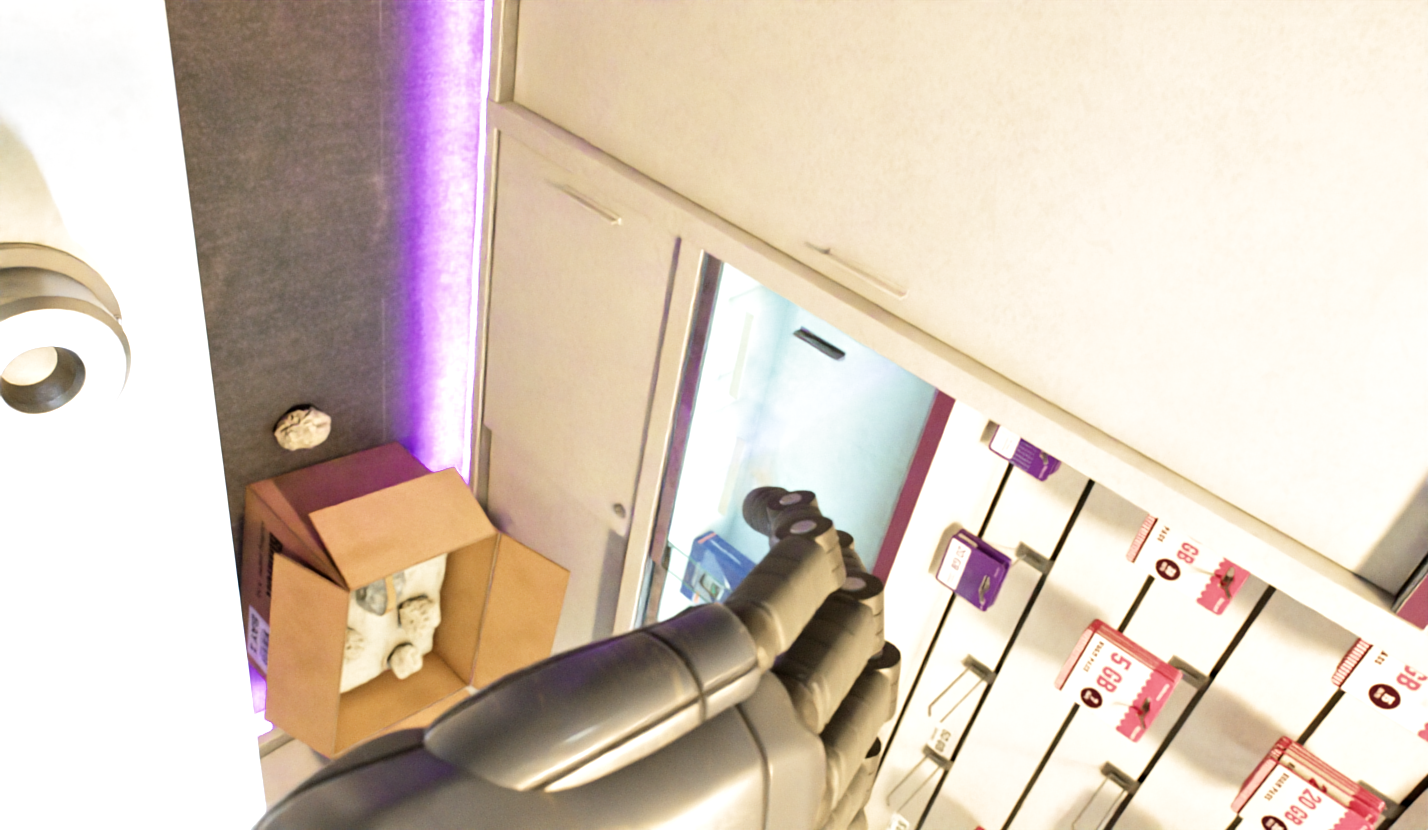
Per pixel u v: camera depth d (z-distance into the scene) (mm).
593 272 1481
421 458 1928
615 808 178
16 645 502
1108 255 989
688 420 1448
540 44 1426
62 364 425
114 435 484
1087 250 1002
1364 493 907
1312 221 863
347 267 1584
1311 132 842
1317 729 1210
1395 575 912
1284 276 892
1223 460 981
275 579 1566
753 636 198
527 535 1888
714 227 1285
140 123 422
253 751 673
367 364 1713
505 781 170
